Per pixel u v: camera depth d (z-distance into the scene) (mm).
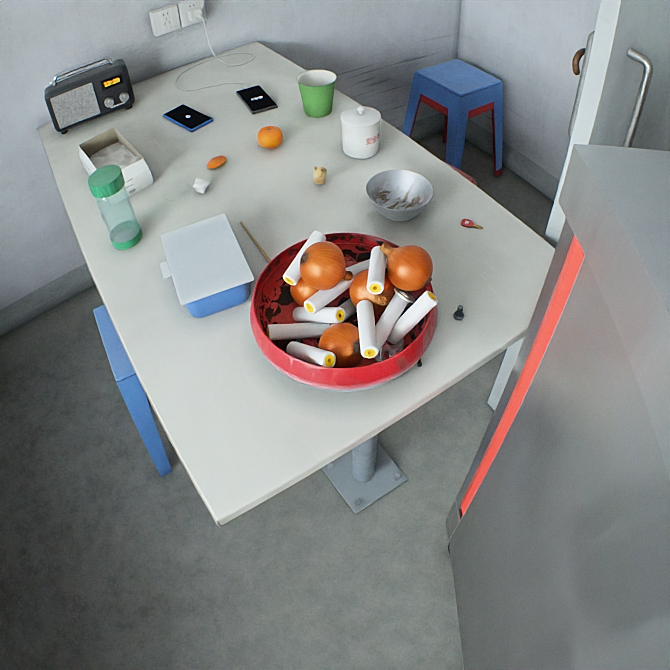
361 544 1422
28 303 1905
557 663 554
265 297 932
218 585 1354
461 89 1952
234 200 1165
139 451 1610
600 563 475
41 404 1717
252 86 1500
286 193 1171
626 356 438
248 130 1342
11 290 1818
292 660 1222
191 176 1230
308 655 1231
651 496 388
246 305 981
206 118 1379
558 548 591
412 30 2065
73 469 1568
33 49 1297
